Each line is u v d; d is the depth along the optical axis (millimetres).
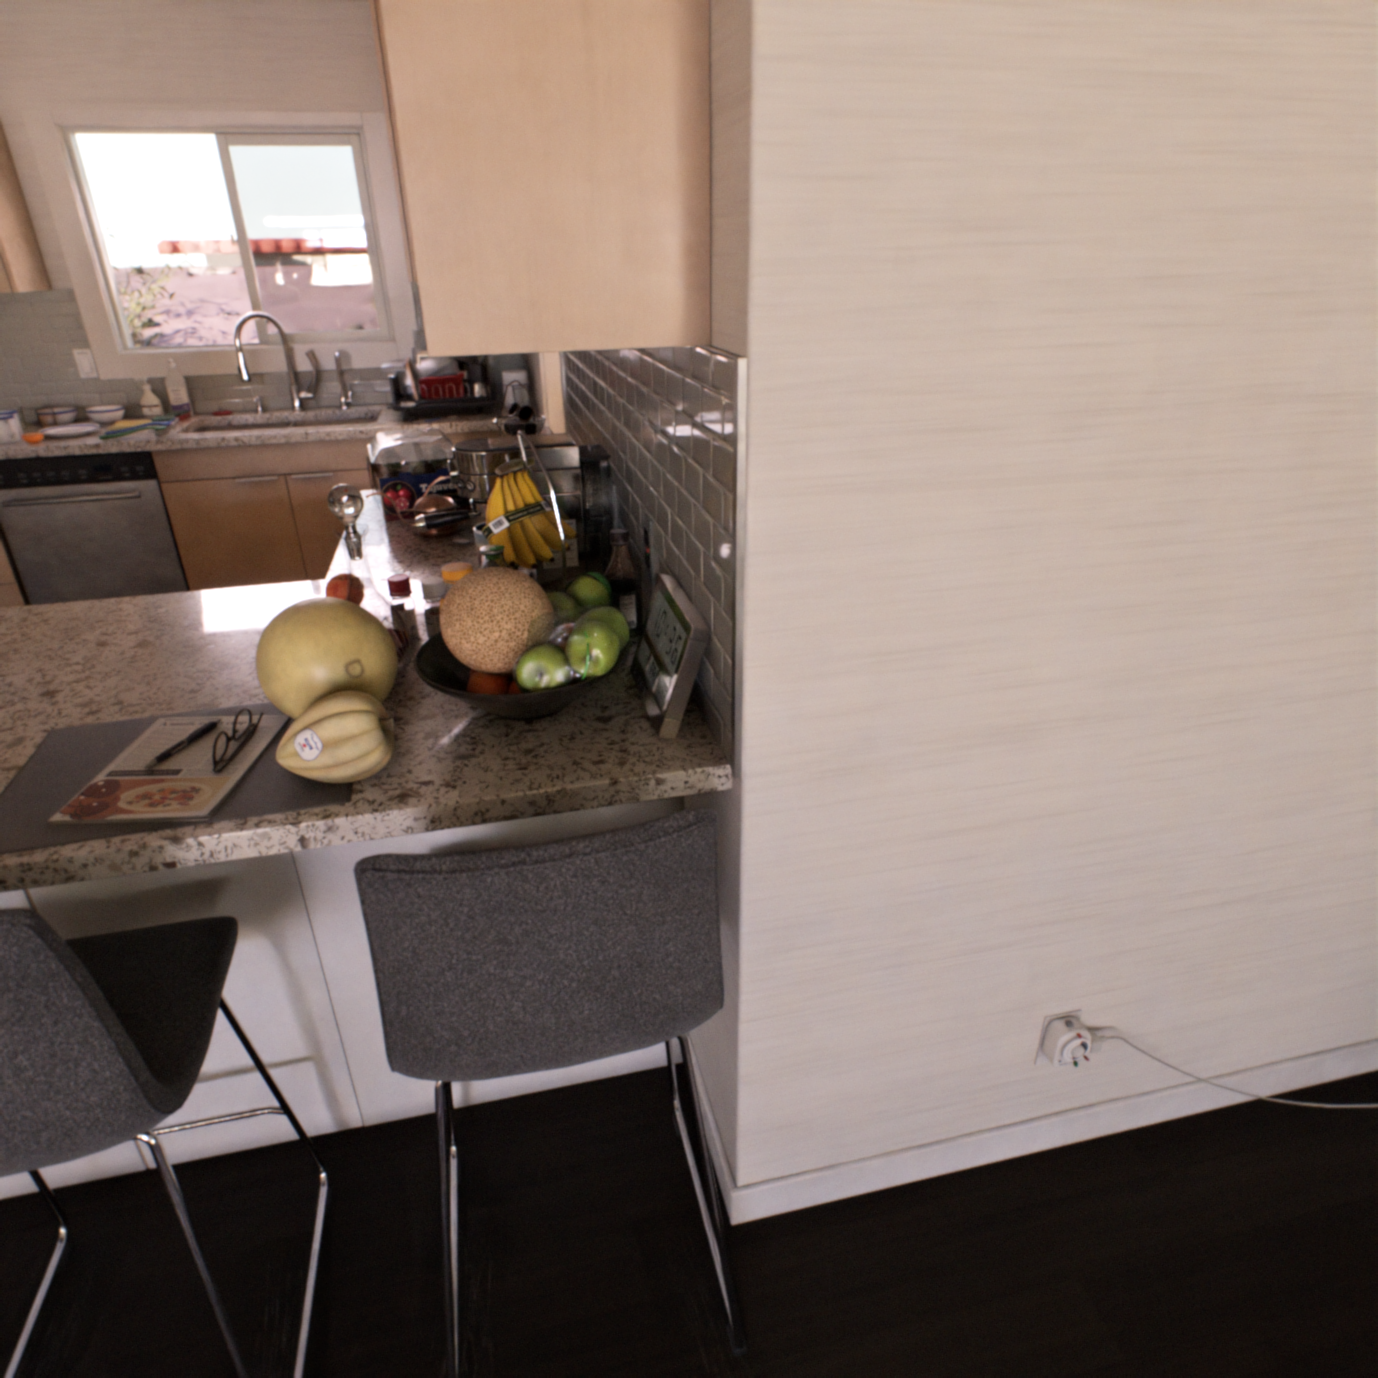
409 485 2314
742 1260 1509
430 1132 1739
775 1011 1372
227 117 3564
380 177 3765
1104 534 1130
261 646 1234
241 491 3623
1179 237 984
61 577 3610
